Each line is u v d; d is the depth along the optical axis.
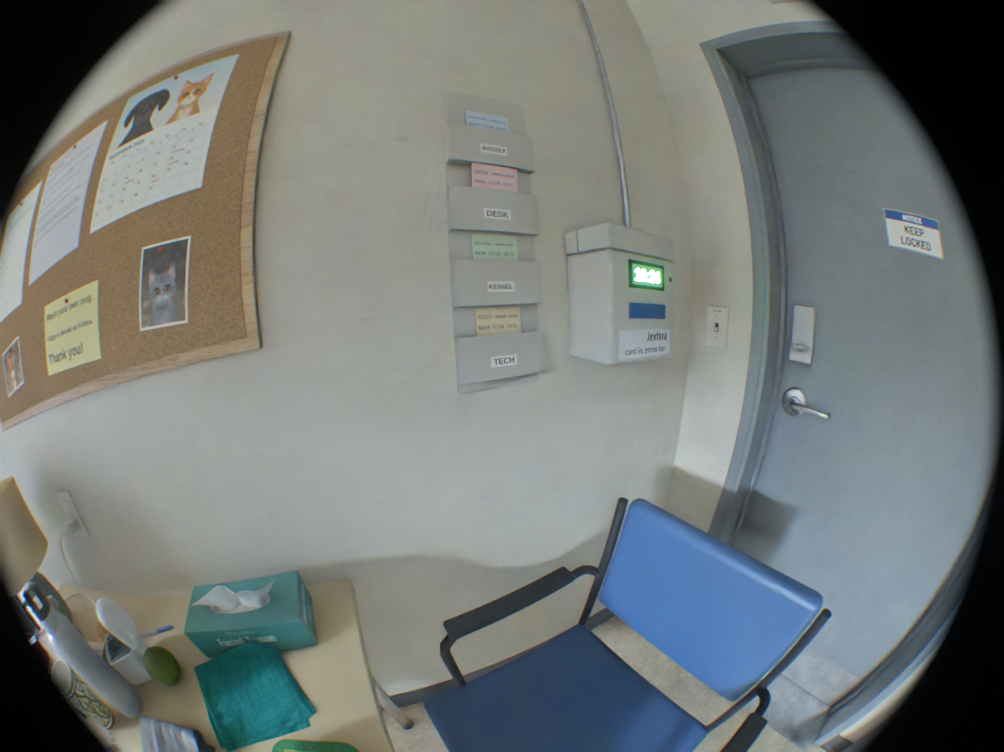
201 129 0.214
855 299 0.377
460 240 0.466
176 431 0.342
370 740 0.215
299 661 0.315
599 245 0.468
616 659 0.527
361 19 0.244
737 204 0.532
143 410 0.305
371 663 0.619
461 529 0.614
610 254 0.455
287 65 0.241
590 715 0.400
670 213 0.652
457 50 0.345
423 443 0.533
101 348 0.229
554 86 0.440
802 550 0.561
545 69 0.418
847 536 0.416
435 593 0.634
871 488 0.362
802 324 0.539
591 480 0.741
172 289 0.283
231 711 0.182
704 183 0.594
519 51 0.384
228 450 0.391
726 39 0.245
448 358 0.514
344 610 0.433
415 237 0.440
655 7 0.328
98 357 0.228
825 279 0.450
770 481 0.697
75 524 0.204
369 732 0.227
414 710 0.702
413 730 0.622
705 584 0.384
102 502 0.264
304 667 0.307
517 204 0.470
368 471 0.503
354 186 0.378
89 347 0.213
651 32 0.425
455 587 0.653
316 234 0.377
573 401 0.649
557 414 0.640
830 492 0.495
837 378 0.472
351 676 0.311
